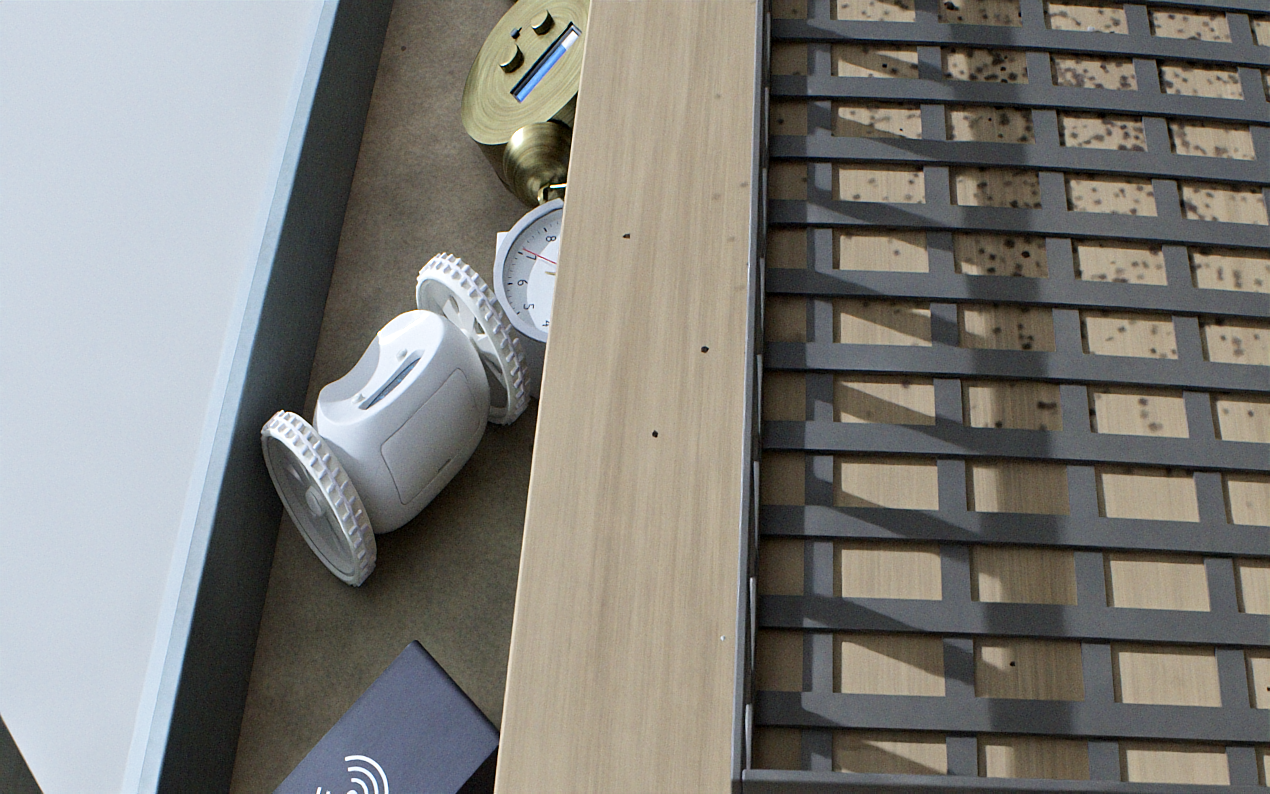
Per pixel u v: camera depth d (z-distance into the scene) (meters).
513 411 0.926
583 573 0.661
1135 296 0.703
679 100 0.777
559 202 0.967
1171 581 0.643
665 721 0.630
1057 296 0.705
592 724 0.632
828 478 0.671
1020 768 0.612
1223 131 0.752
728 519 0.668
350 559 0.903
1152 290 0.704
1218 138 0.750
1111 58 0.776
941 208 0.731
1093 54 0.778
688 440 0.687
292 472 0.900
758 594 0.652
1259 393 0.679
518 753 0.628
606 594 0.656
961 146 0.748
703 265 0.729
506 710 0.637
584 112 0.777
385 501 0.877
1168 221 0.722
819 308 0.711
